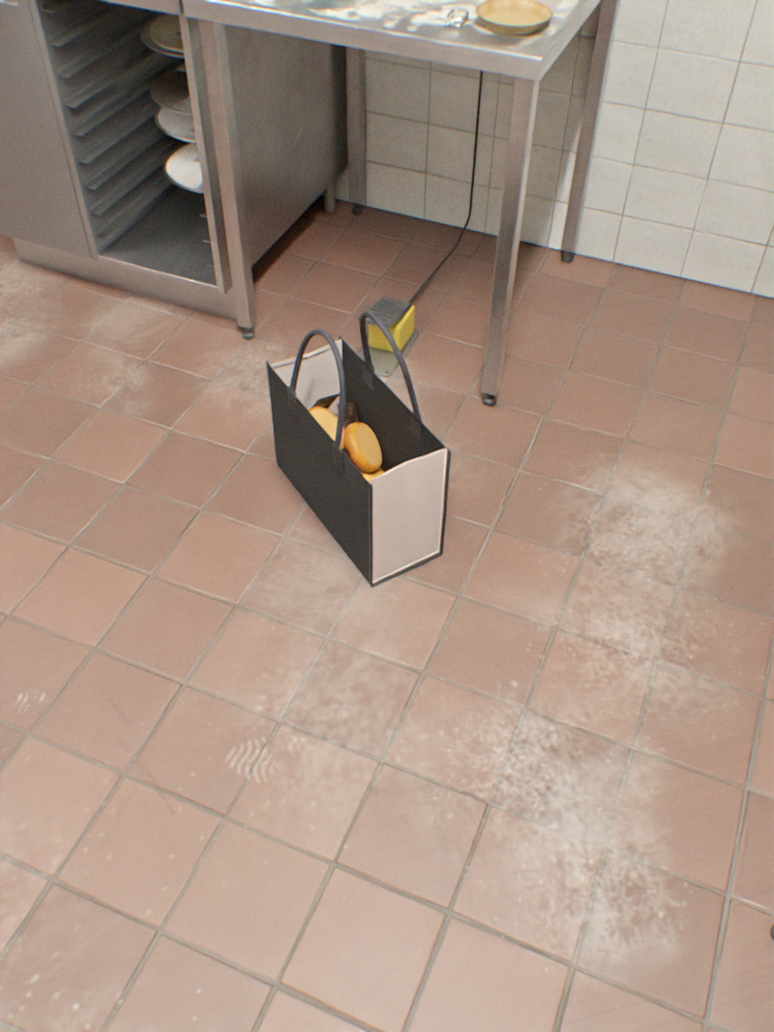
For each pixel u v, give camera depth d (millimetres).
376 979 1464
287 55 2419
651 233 2743
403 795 1671
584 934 1515
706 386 2458
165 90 2504
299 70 2500
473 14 1875
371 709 1789
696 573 2028
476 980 1465
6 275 2763
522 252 2884
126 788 1674
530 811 1654
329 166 2845
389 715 1781
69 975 1462
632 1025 1425
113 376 2455
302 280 2770
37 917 1521
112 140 2462
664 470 2241
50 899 1540
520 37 1800
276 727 1762
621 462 2259
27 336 2565
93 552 2047
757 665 1869
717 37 2335
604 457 2269
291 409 1979
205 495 2166
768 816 1654
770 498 2184
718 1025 1428
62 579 1993
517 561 2044
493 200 2868
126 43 2425
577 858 1598
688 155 2553
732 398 2426
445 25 1836
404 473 1824
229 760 1713
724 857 1603
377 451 2096
